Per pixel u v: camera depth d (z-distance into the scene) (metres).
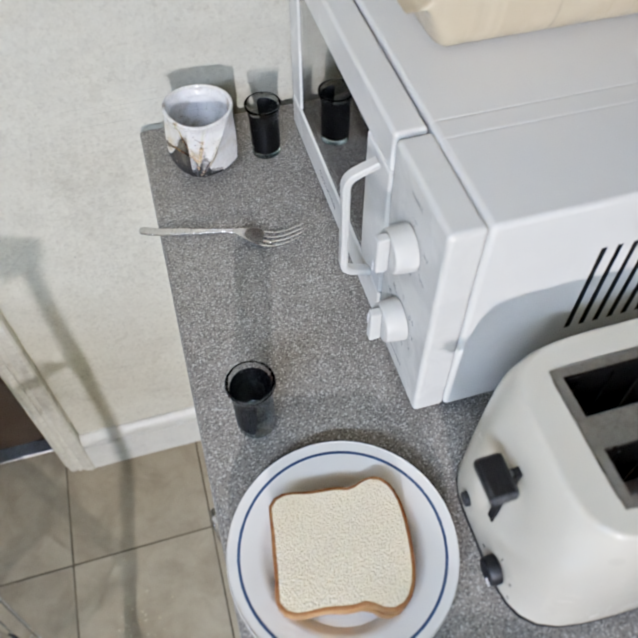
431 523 0.598
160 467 1.615
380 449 0.636
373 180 0.616
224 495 0.631
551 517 0.450
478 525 0.578
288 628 0.549
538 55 0.589
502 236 0.481
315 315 0.751
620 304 0.611
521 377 0.485
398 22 0.619
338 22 0.623
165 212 0.843
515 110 0.546
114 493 1.578
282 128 0.936
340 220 0.634
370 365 0.713
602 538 0.425
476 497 0.568
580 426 0.461
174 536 1.520
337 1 0.643
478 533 0.582
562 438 0.457
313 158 0.851
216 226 0.829
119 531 1.526
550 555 0.465
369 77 0.574
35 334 1.221
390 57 0.593
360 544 0.569
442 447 0.659
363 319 0.748
